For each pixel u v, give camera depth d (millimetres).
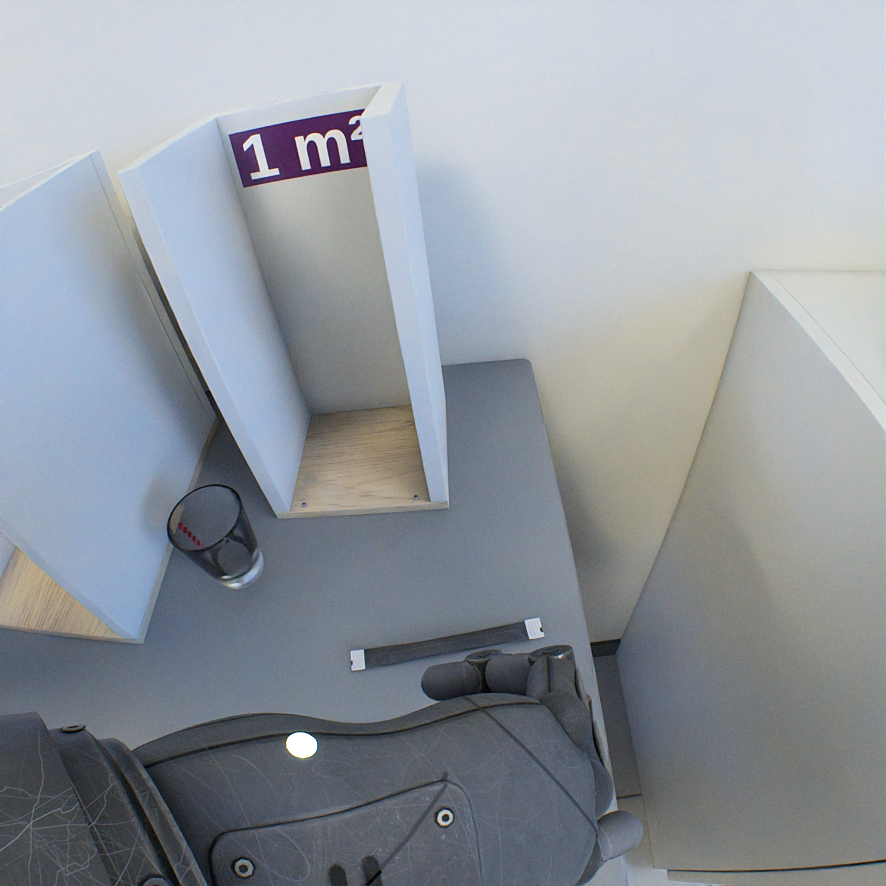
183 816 54
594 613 857
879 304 357
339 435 403
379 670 274
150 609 304
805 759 325
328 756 68
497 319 441
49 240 231
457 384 447
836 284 382
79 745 51
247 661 280
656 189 359
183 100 298
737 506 469
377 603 305
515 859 70
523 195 364
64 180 239
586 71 300
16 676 267
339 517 355
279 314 355
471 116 322
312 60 289
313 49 284
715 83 300
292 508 354
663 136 330
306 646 287
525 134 332
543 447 386
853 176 339
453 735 78
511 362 463
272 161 279
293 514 354
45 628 287
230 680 272
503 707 87
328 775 65
